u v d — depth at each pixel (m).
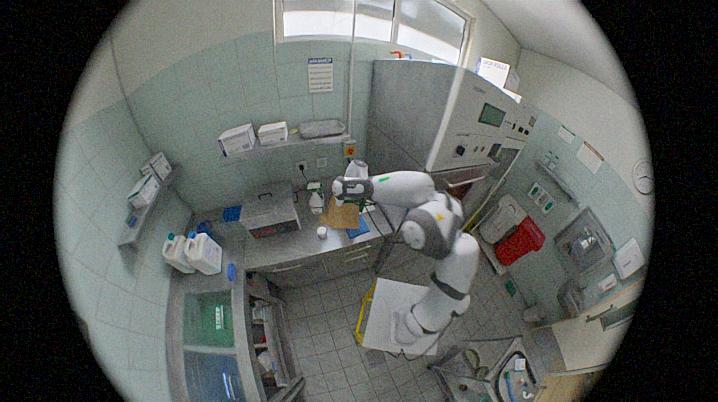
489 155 0.670
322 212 1.067
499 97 0.391
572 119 0.450
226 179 0.928
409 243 0.331
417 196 0.366
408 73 0.515
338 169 1.262
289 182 0.950
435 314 0.331
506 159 1.037
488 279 1.527
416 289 0.745
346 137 0.814
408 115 0.617
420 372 0.896
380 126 0.880
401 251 1.248
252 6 0.287
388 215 1.056
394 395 0.750
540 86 0.658
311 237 0.955
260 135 0.682
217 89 0.523
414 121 0.593
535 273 1.105
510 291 1.316
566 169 0.674
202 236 0.643
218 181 0.906
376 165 1.068
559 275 0.745
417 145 0.622
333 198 0.987
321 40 0.557
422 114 0.535
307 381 0.832
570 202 0.669
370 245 1.053
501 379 0.301
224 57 0.423
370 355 1.055
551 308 0.736
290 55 0.569
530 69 0.665
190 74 0.377
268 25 0.402
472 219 1.754
